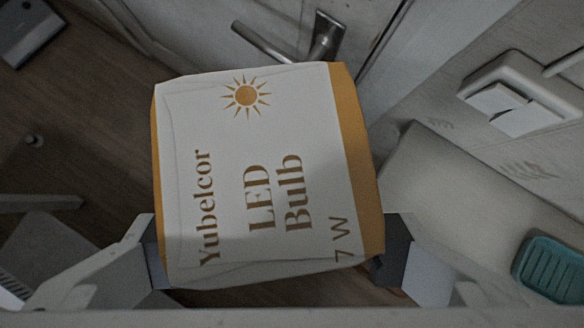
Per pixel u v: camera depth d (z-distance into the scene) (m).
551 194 0.487
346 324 0.061
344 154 0.093
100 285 0.086
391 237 0.099
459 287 0.079
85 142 1.479
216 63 1.013
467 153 0.522
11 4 1.453
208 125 0.094
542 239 0.497
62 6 1.540
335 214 0.089
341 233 0.088
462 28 0.287
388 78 0.435
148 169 1.469
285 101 0.096
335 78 0.098
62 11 1.538
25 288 0.674
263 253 0.087
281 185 0.091
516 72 0.286
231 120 0.094
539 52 0.279
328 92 0.097
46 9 1.462
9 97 1.498
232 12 0.608
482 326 0.061
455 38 0.302
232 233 0.087
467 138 0.484
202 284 0.085
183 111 0.094
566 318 0.063
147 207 1.453
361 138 0.094
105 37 1.527
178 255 0.086
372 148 0.802
